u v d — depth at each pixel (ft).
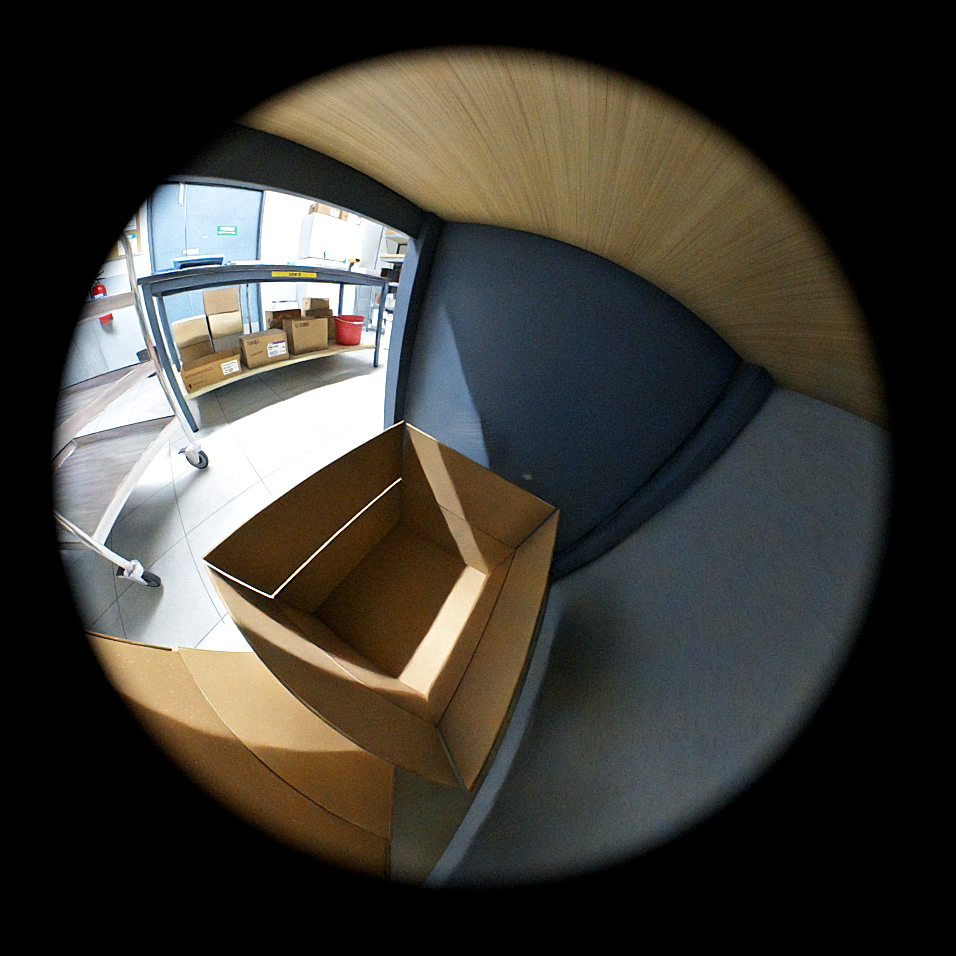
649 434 0.897
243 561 0.379
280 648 0.284
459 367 1.197
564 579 1.689
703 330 0.492
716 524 0.553
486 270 0.800
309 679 0.263
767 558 0.254
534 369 1.020
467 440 1.483
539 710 0.758
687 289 0.383
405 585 1.262
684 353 0.603
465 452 1.552
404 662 0.883
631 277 0.546
